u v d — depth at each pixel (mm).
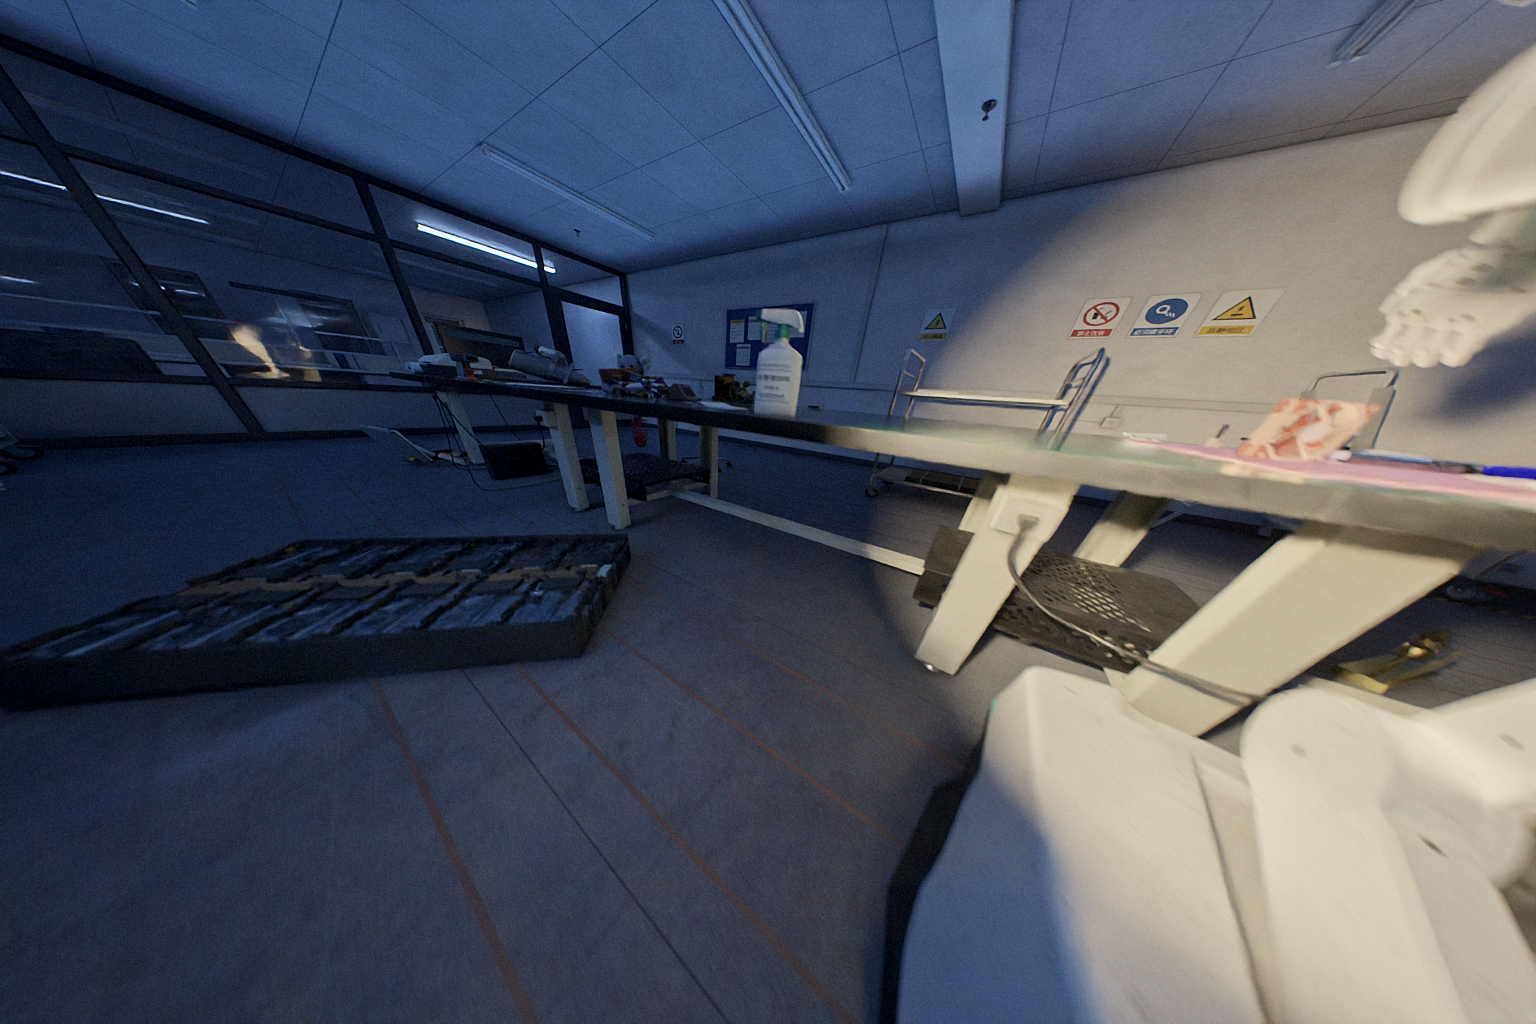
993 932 274
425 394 3132
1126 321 2081
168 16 1396
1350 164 1529
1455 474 499
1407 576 385
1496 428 1578
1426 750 231
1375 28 1099
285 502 1478
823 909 423
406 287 2788
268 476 1778
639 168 2135
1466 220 1441
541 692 683
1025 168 1870
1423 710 628
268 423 2498
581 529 1444
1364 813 226
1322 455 511
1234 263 1793
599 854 456
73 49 1591
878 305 2795
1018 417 2567
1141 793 325
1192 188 1775
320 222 2362
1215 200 1752
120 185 2904
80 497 1371
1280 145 1591
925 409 2905
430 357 1698
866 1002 360
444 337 1920
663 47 1362
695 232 2947
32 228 3459
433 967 360
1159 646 625
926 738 652
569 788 527
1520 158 153
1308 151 1570
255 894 399
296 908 391
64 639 605
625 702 676
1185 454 511
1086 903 248
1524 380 1502
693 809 513
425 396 3137
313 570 842
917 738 650
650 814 503
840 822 511
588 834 475
